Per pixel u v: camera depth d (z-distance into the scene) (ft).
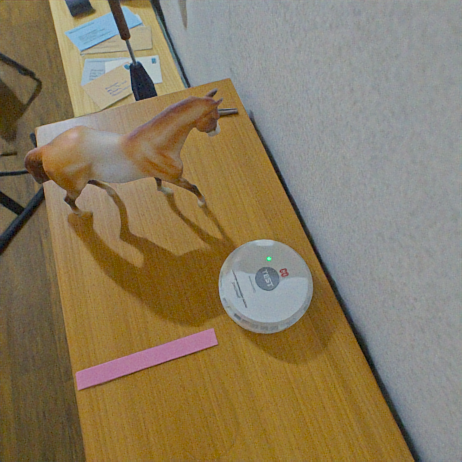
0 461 3.262
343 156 1.018
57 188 1.428
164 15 3.690
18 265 4.043
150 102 1.620
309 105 1.124
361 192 0.985
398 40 0.675
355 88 0.857
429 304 0.847
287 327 1.168
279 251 1.196
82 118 1.579
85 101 3.096
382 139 0.819
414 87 0.674
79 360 1.159
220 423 1.087
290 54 1.139
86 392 1.120
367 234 1.028
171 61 3.306
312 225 1.441
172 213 1.385
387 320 1.078
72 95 3.124
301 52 1.063
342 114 0.952
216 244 1.332
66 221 1.368
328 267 1.417
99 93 3.107
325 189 1.209
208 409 1.103
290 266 1.170
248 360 1.163
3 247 4.133
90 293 1.252
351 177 1.012
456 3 0.538
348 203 1.080
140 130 1.008
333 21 0.857
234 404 1.109
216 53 2.070
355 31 0.789
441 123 0.639
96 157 1.019
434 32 0.592
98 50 3.340
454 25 0.553
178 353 1.164
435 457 1.061
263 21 1.263
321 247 1.422
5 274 3.998
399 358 1.081
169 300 1.243
